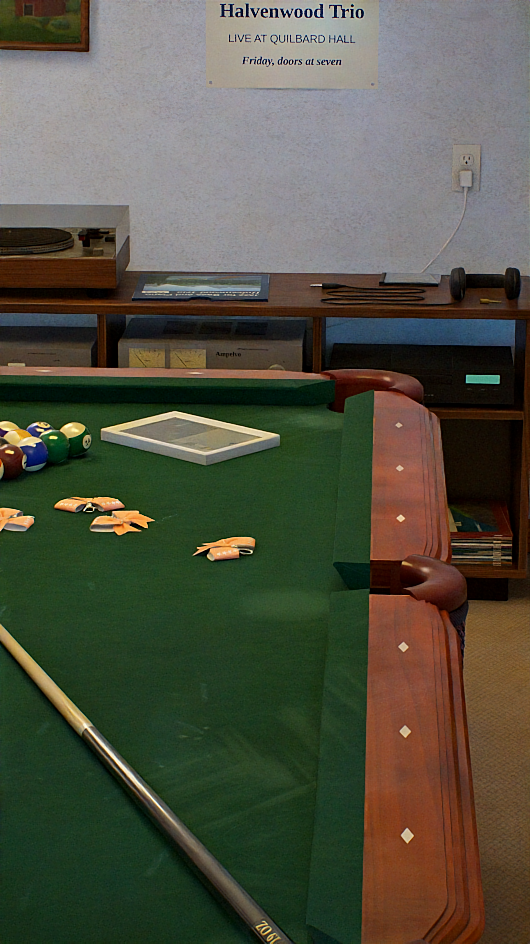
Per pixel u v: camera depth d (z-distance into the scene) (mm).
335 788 2411
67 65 5688
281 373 4292
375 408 4030
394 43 5638
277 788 2515
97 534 3434
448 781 2444
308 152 5717
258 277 5655
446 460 5860
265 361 5418
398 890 2177
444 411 5409
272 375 4275
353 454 3726
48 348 5433
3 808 2460
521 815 4334
